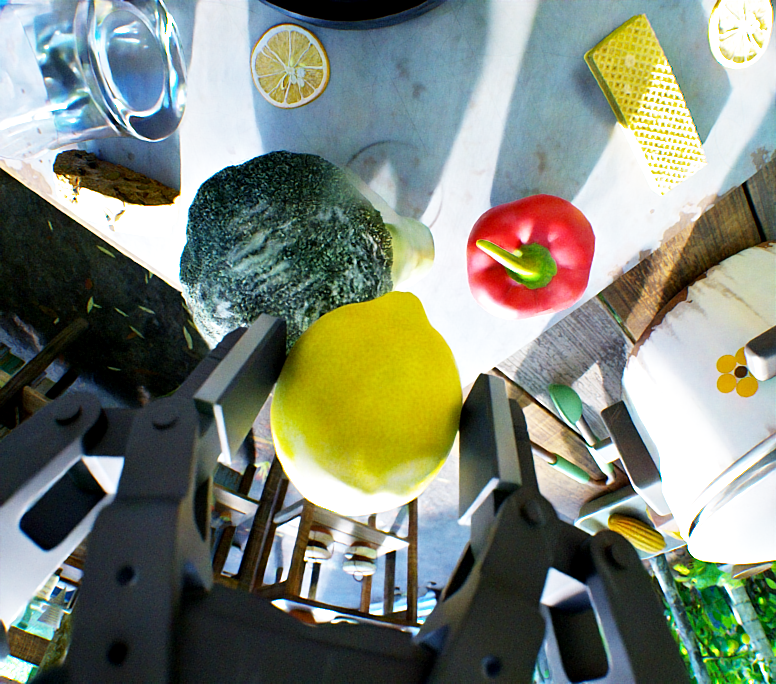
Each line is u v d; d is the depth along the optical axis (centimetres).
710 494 18.7
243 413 8.3
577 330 30.3
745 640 138.7
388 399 8.4
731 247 24.5
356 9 15.5
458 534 251.4
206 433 6.7
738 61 16.4
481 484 7.6
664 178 20.5
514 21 16.9
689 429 21.0
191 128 20.7
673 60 17.2
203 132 20.9
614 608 5.1
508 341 31.2
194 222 14.8
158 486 5.1
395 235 21.2
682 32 16.2
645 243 24.8
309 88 19.2
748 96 17.7
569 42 17.3
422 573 317.7
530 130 20.5
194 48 17.8
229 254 13.3
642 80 17.2
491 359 32.5
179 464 5.5
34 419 5.2
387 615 171.7
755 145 19.5
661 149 19.5
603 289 27.6
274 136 21.2
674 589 210.2
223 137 21.1
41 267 117.0
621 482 47.5
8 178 94.5
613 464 44.9
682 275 26.4
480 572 5.2
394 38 17.7
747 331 18.9
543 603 6.8
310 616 136.0
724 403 18.8
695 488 20.0
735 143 19.6
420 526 243.1
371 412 8.3
